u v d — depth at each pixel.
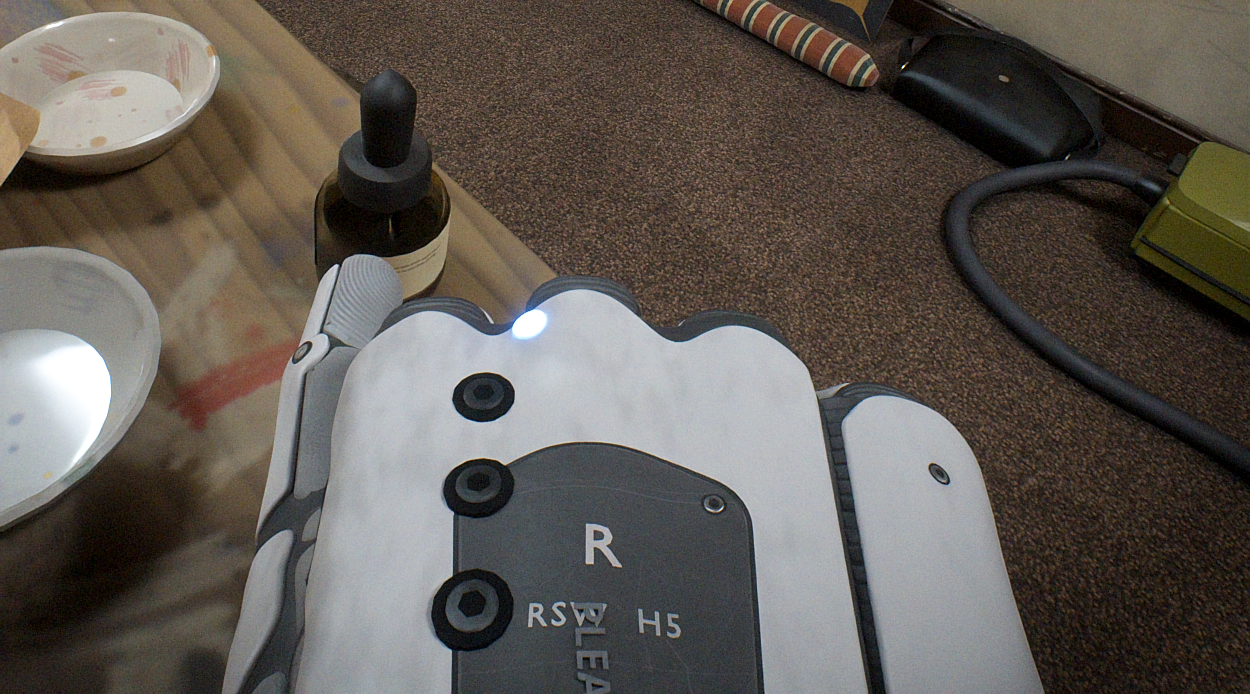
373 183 0.259
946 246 1.395
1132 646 0.938
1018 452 1.111
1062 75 1.627
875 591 0.083
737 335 0.114
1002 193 1.516
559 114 1.546
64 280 0.262
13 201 0.306
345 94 0.374
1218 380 1.242
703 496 0.092
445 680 0.075
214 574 0.219
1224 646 0.949
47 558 0.217
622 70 1.675
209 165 0.331
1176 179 1.347
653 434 0.100
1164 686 0.909
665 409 0.104
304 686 0.077
